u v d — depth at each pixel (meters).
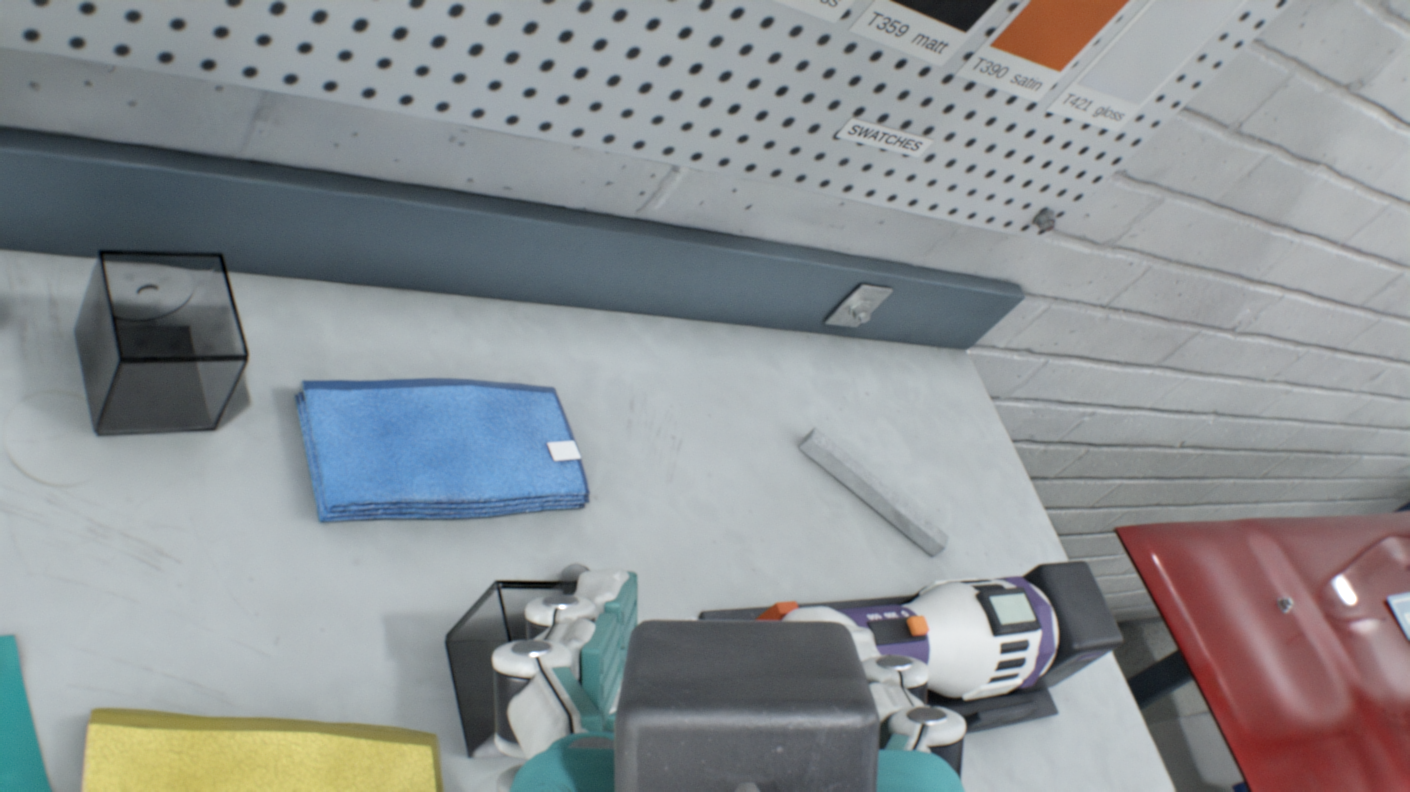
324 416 0.775
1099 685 1.083
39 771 0.580
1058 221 1.136
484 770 0.721
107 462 0.701
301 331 0.837
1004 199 1.076
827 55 0.850
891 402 1.159
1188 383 1.635
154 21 0.648
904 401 1.171
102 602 0.651
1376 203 1.362
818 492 1.029
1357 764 1.372
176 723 0.611
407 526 0.793
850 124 0.921
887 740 0.242
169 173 0.737
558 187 0.904
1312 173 1.250
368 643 0.729
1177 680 1.579
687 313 1.059
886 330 1.194
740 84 0.848
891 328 1.194
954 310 1.203
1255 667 1.394
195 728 0.615
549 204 0.917
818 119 0.906
